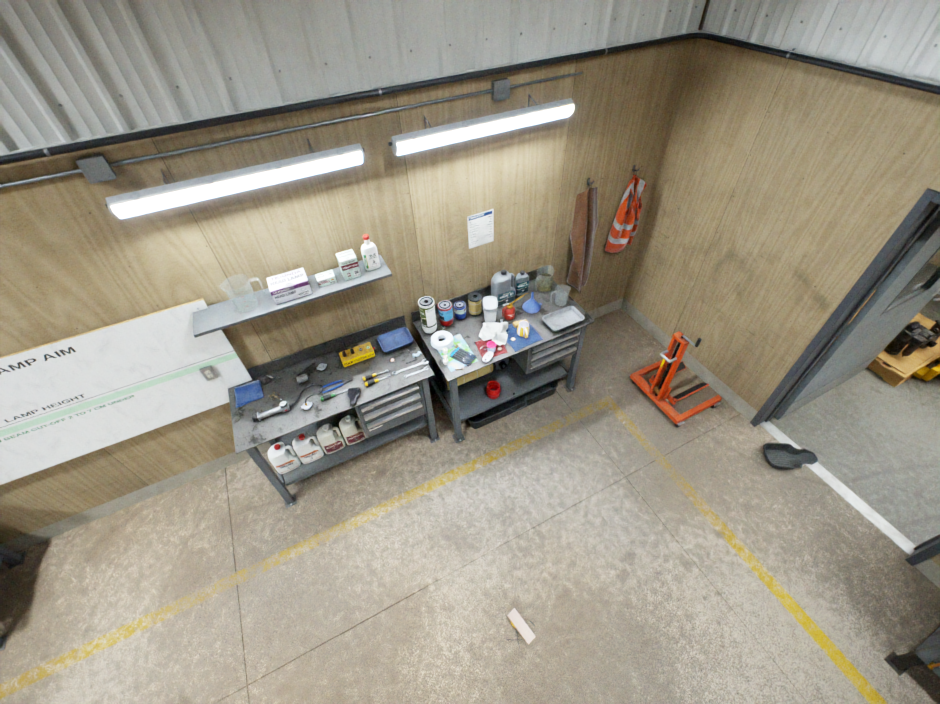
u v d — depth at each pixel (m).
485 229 3.296
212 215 2.375
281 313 2.958
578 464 3.572
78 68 1.807
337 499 3.426
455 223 3.139
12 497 2.916
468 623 2.814
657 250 4.101
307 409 2.928
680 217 3.734
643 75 3.067
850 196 2.576
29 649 2.789
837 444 3.626
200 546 3.206
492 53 2.523
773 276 3.168
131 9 1.757
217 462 3.573
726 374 3.862
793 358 3.243
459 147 2.780
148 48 1.849
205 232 2.414
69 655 2.760
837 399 3.940
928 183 2.251
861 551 3.043
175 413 3.033
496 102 2.702
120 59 1.846
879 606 2.810
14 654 2.773
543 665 2.649
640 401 3.992
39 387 2.499
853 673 2.576
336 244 2.819
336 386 3.065
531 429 3.819
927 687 2.522
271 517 3.342
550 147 3.096
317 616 2.868
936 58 2.090
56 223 2.086
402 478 3.534
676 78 3.214
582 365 4.317
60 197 2.031
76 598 2.988
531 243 3.614
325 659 2.704
